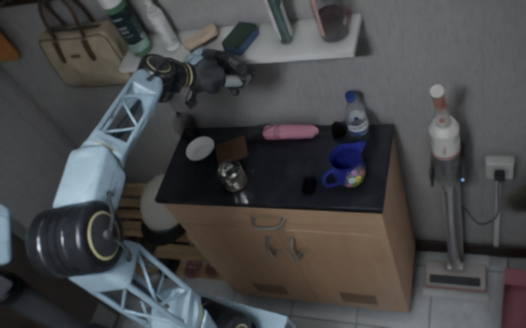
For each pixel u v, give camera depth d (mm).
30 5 1665
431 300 2220
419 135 1739
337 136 1707
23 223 2077
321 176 1657
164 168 2323
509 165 1702
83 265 797
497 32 1340
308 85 1666
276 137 1776
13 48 1798
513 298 2121
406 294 2079
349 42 1333
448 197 1780
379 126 1705
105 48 1598
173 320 1008
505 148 1692
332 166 1514
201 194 1765
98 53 1614
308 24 1428
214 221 1873
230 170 1743
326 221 1678
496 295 2151
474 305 2154
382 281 1957
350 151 1575
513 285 2151
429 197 2023
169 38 1515
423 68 1497
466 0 1286
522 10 1272
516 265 2199
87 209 810
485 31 1346
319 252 1879
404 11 1354
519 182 1818
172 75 1157
